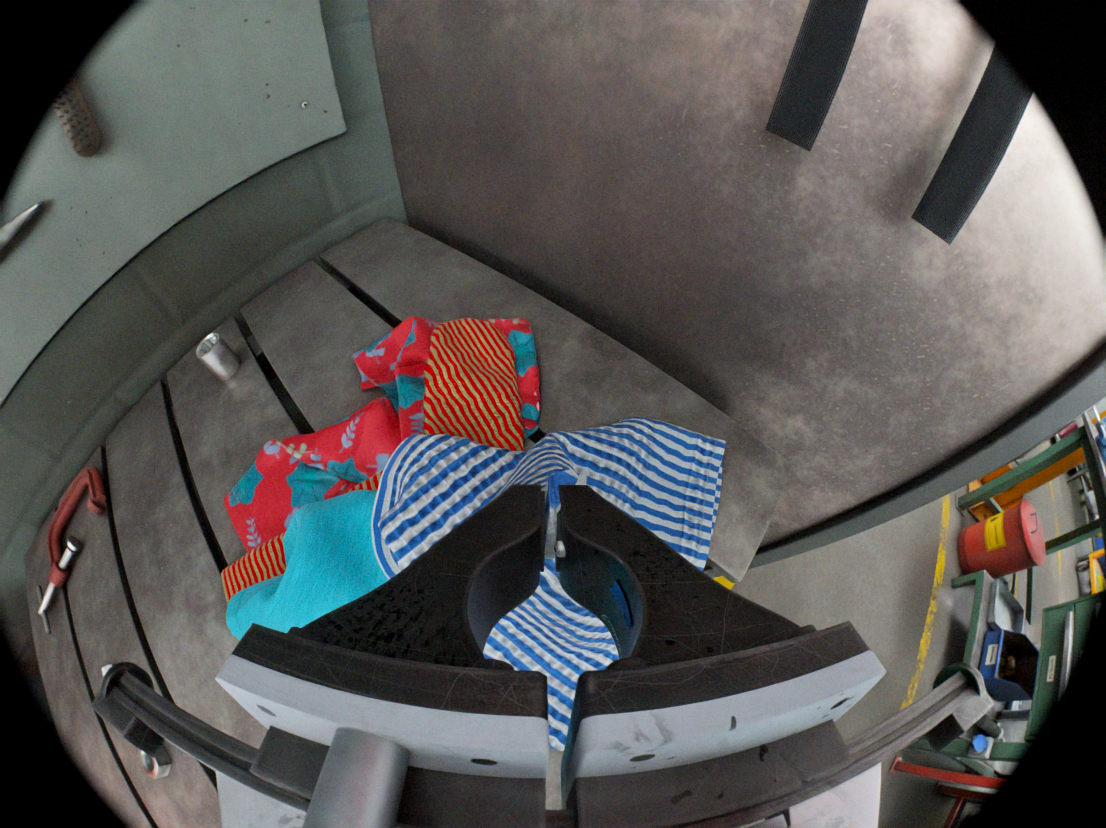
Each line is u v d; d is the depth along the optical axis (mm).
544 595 133
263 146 276
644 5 143
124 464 242
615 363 335
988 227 94
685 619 51
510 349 322
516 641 181
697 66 163
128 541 201
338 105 312
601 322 433
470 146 353
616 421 302
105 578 174
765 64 134
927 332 168
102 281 192
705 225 257
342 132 345
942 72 60
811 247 205
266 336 343
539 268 438
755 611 51
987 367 137
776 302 258
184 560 206
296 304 371
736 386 350
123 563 196
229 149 244
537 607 146
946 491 201
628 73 196
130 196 175
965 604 837
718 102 175
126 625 159
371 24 262
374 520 224
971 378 152
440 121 347
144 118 137
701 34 142
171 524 220
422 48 267
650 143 234
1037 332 92
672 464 272
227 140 235
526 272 461
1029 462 693
